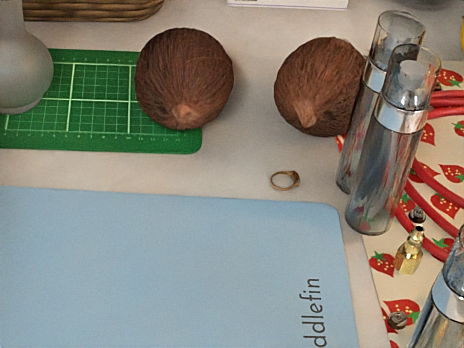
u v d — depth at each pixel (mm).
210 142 740
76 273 622
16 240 636
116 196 679
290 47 848
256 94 791
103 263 631
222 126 755
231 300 621
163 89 690
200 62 690
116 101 759
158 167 712
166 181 702
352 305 629
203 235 661
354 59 726
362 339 614
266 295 627
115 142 723
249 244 659
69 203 668
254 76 809
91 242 643
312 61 712
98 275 623
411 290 648
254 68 818
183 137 736
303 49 729
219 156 729
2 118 728
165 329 597
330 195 711
